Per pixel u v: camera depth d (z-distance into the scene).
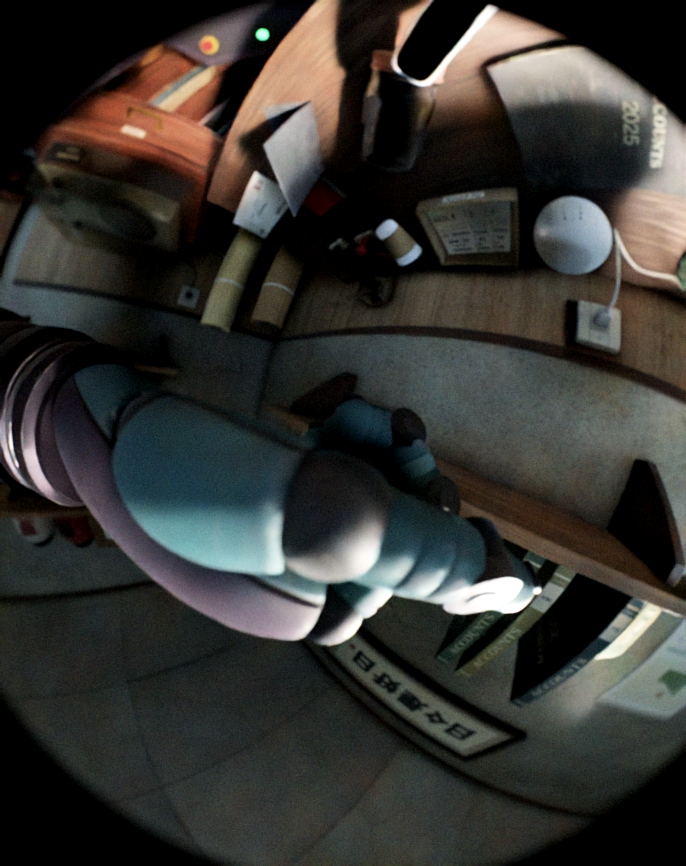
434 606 0.362
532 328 0.259
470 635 0.157
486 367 0.325
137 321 0.400
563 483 0.234
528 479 0.275
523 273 0.251
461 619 0.209
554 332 0.233
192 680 0.327
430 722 0.259
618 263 0.079
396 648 0.410
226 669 0.454
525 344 0.271
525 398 0.281
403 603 0.414
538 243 0.144
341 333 0.576
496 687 0.217
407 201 0.204
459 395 0.362
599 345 0.172
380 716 0.408
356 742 0.292
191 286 0.458
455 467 0.339
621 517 0.145
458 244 0.264
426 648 0.355
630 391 0.152
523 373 0.281
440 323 0.379
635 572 0.065
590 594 0.115
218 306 0.411
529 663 0.129
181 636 0.483
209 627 0.610
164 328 0.496
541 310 0.243
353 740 0.300
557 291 0.215
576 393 0.220
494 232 0.200
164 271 0.393
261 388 0.947
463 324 0.347
